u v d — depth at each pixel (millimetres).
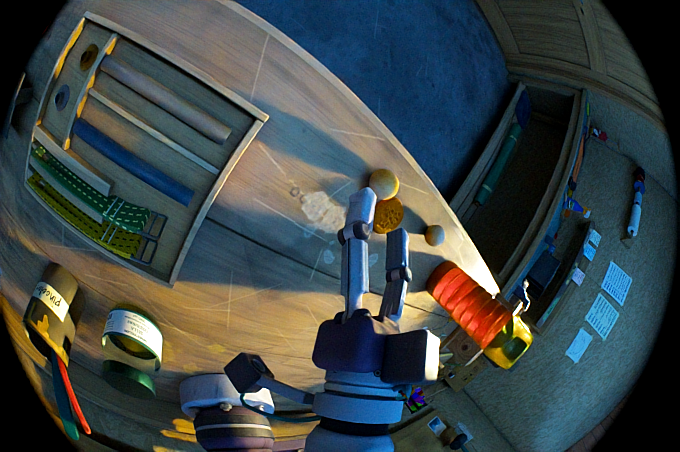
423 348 84
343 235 140
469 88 1287
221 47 118
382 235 259
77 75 56
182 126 130
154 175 125
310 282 249
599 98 578
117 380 94
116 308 146
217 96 131
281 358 298
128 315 148
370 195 158
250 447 188
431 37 1011
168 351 213
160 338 176
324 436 71
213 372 262
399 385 86
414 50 1026
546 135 1383
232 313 226
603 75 398
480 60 1208
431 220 283
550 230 926
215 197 155
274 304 243
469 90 1295
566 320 816
